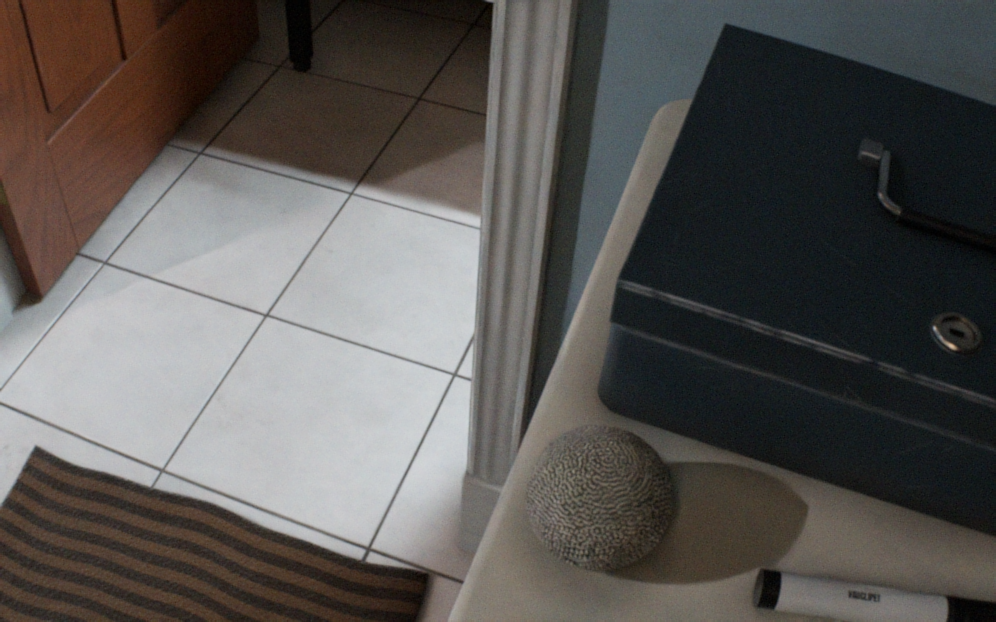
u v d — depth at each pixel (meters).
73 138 1.478
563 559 0.409
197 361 1.446
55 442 1.330
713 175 0.472
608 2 0.692
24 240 1.416
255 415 1.385
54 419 1.357
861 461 0.437
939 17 0.608
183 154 1.778
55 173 1.456
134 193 1.698
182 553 1.221
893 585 0.423
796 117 0.511
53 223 1.482
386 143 1.824
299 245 1.625
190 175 1.737
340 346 1.481
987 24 0.597
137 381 1.414
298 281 1.569
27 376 1.407
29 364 1.423
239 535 1.241
